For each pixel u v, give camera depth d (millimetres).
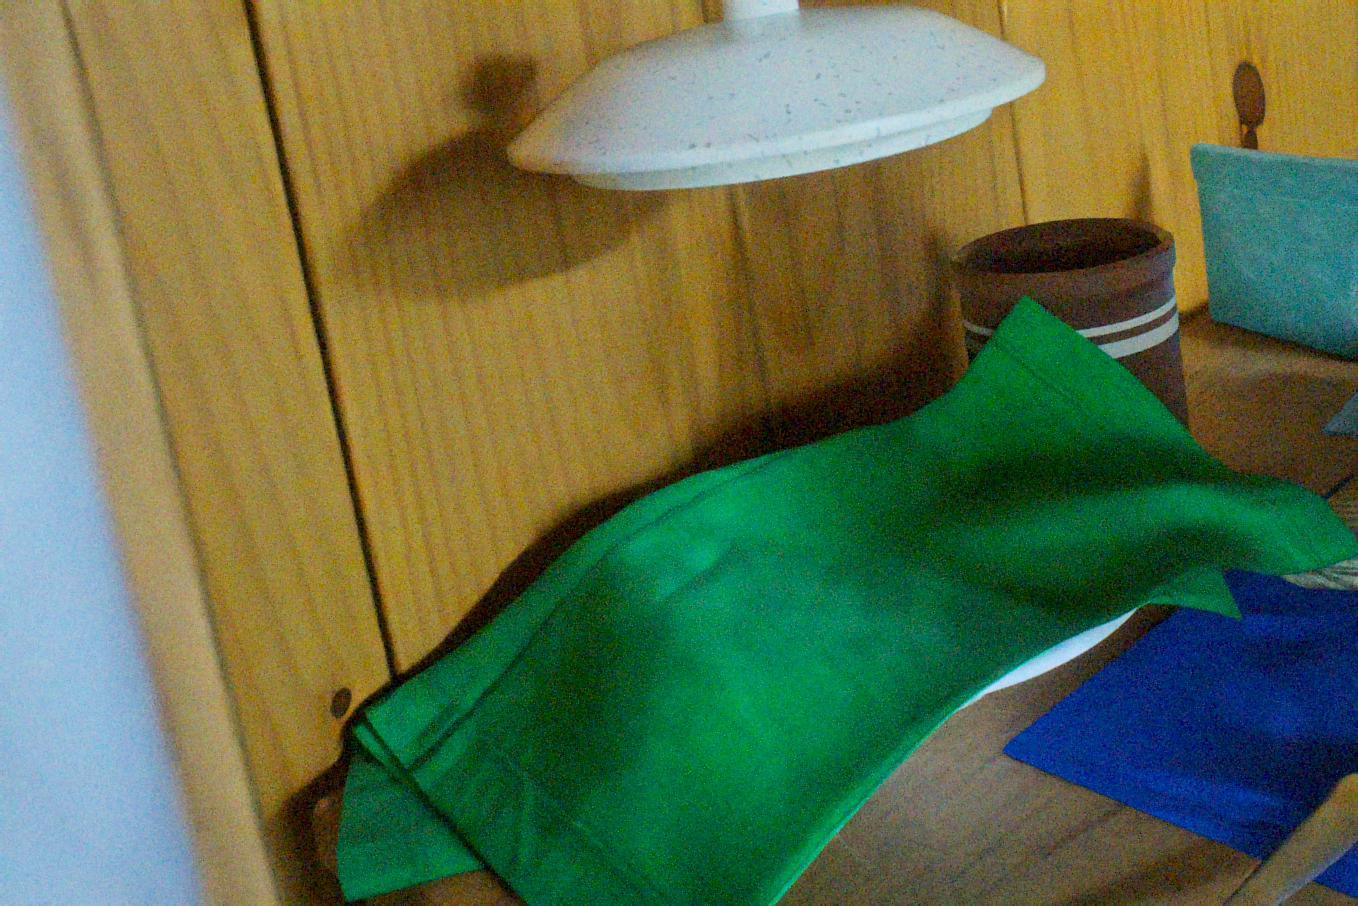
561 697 441
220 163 454
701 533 496
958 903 365
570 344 545
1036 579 437
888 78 358
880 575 461
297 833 478
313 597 479
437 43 504
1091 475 503
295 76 470
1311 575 488
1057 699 449
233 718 150
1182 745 414
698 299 587
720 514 505
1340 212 680
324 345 483
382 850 417
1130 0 786
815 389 633
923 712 372
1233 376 698
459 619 516
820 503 509
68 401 55
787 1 406
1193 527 460
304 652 478
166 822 57
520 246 529
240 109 458
